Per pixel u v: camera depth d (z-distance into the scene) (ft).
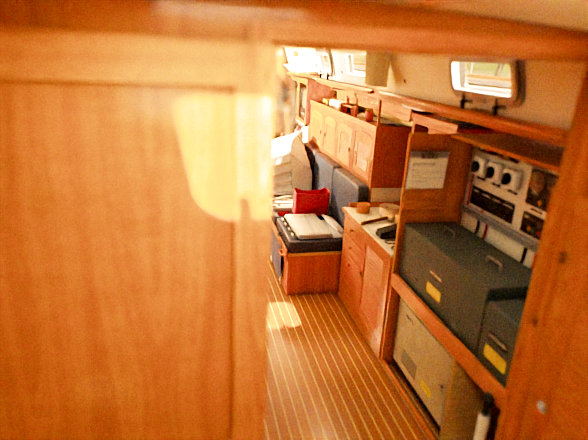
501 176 7.709
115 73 3.258
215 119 3.580
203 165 3.670
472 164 8.185
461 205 8.781
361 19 3.726
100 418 4.148
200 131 3.578
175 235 3.792
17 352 3.745
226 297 4.106
